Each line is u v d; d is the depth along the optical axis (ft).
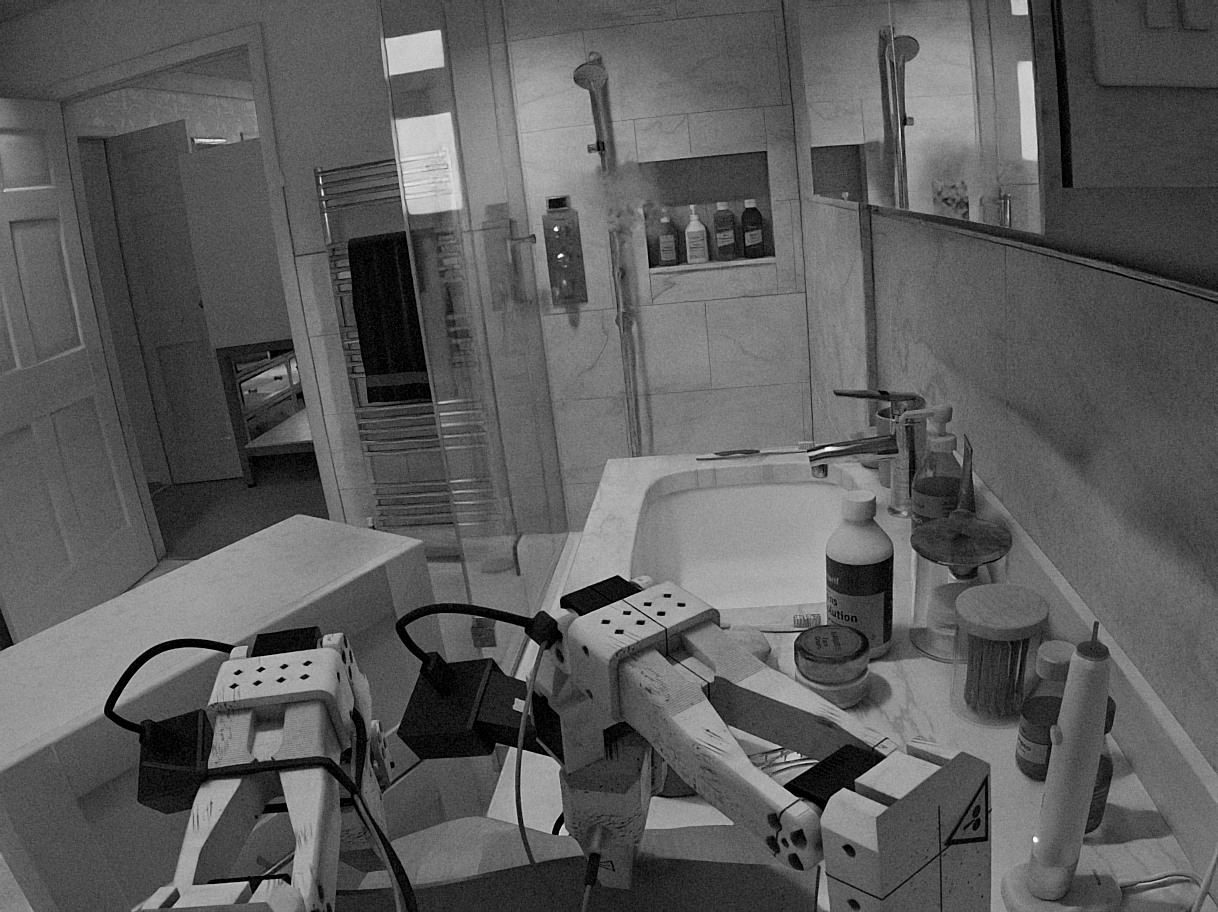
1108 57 1.140
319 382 10.248
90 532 9.959
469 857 1.485
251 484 14.554
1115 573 2.002
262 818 3.808
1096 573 2.125
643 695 0.989
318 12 8.915
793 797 0.814
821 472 3.425
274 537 4.884
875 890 0.700
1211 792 1.408
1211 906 1.341
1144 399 1.795
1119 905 1.413
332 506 10.720
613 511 3.855
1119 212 1.879
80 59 9.304
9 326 8.670
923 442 3.320
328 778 0.960
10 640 9.315
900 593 2.810
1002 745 1.975
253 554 4.654
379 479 10.555
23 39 9.275
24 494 8.777
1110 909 1.376
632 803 1.167
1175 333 1.620
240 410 14.274
